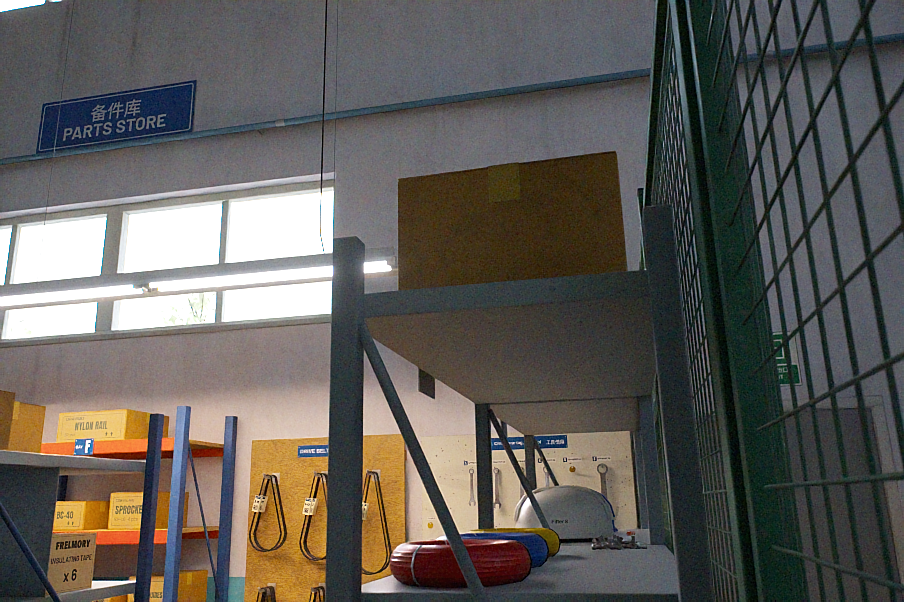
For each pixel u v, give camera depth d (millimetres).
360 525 916
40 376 5055
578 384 1609
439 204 1143
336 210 4872
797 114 4350
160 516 4081
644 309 985
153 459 2488
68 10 5867
